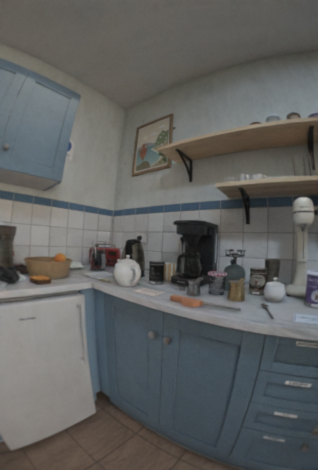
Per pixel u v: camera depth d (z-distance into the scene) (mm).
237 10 636
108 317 890
